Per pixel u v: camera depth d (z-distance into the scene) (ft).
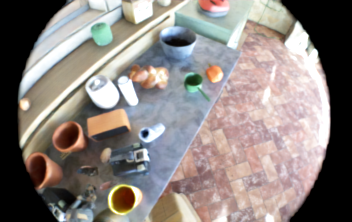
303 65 7.184
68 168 1.663
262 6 8.111
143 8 1.876
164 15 2.184
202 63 2.628
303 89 6.236
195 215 3.206
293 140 4.934
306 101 5.880
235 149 4.758
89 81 1.778
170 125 1.997
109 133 1.751
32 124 1.176
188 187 4.161
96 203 1.492
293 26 7.184
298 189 4.056
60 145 1.570
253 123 5.255
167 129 1.966
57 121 1.763
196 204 3.936
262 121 5.304
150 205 1.513
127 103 2.158
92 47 1.710
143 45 2.610
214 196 4.042
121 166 1.361
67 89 1.390
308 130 5.148
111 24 2.026
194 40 2.621
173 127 1.983
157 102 2.180
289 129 5.158
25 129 1.138
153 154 1.795
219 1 2.832
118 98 2.063
